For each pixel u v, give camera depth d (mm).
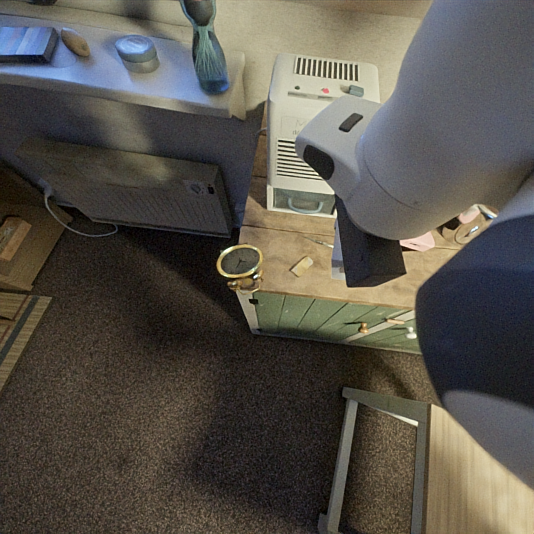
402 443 1118
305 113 365
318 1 561
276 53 660
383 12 572
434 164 127
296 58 398
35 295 1290
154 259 1410
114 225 1485
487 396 68
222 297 1339
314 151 189
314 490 1033
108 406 1109
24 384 1129
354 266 248
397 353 1275
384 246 223
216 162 1010
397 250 223
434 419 544
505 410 65
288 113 366
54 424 1075
